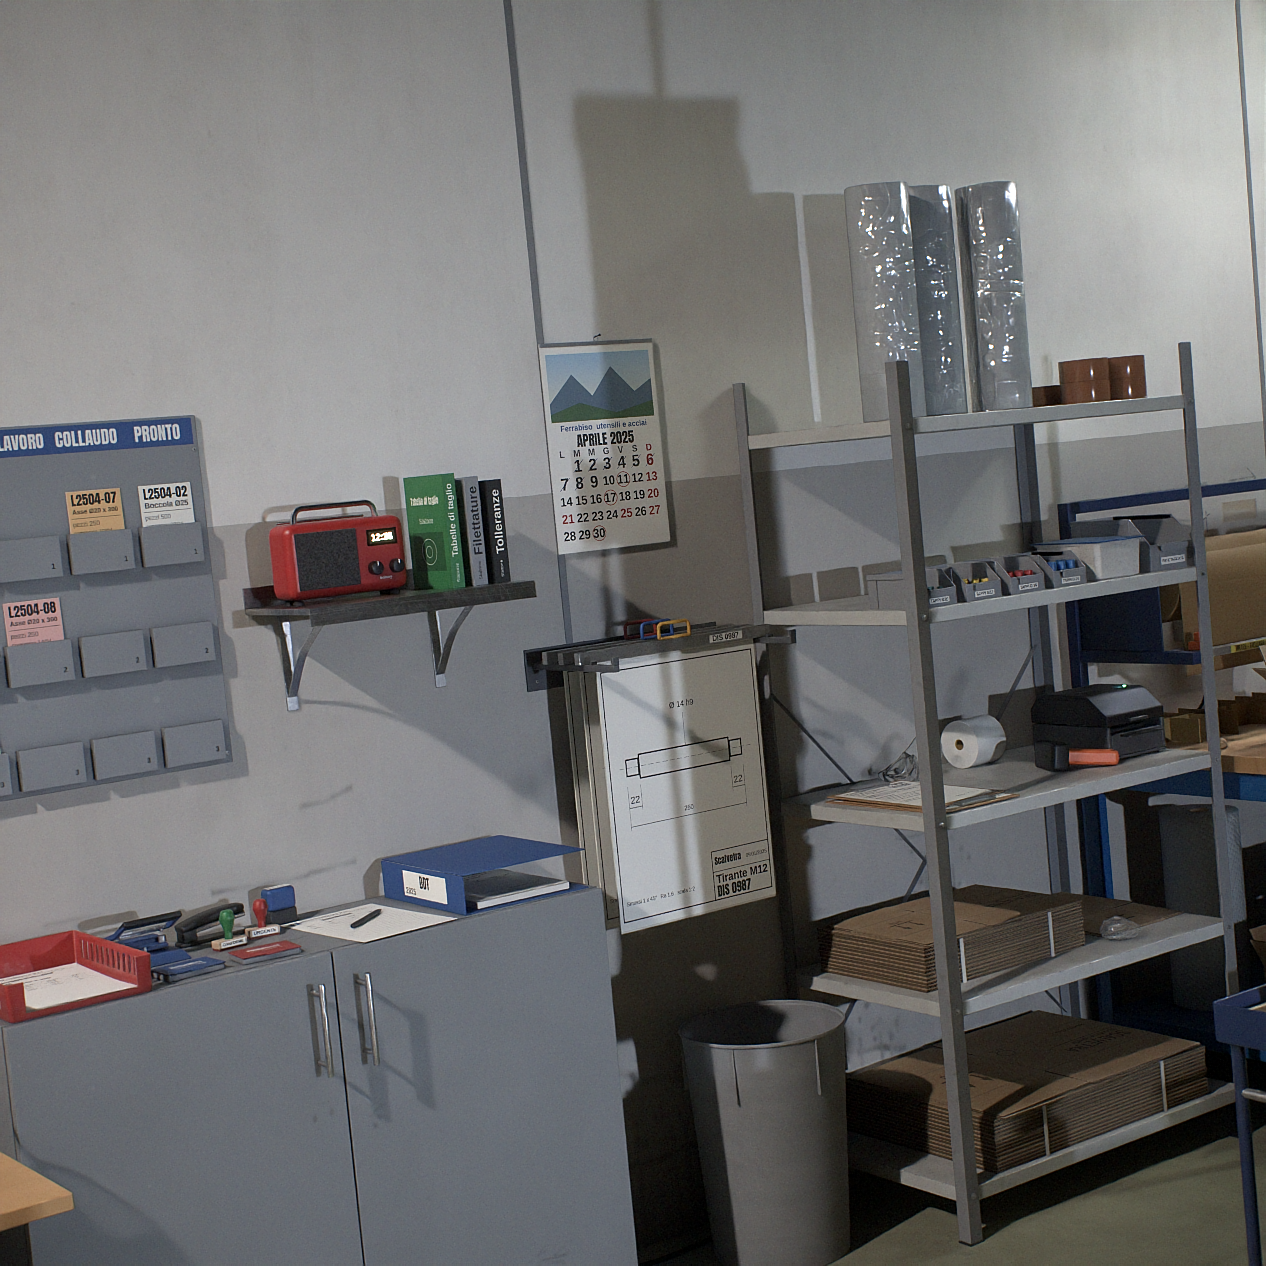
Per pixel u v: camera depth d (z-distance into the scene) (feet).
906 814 15.034
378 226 14.179
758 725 15.304
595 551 15.229
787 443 15.529
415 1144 12.982
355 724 14.104
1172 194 18.836
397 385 14.271
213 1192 12.206
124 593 13.131
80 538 12.910
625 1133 15.422
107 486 13.063
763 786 15.335
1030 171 17.792
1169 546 16.264
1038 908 15.920
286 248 13.785
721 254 15.880
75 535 12.892
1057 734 16.822
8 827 12.742
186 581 13.370
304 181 13.857
